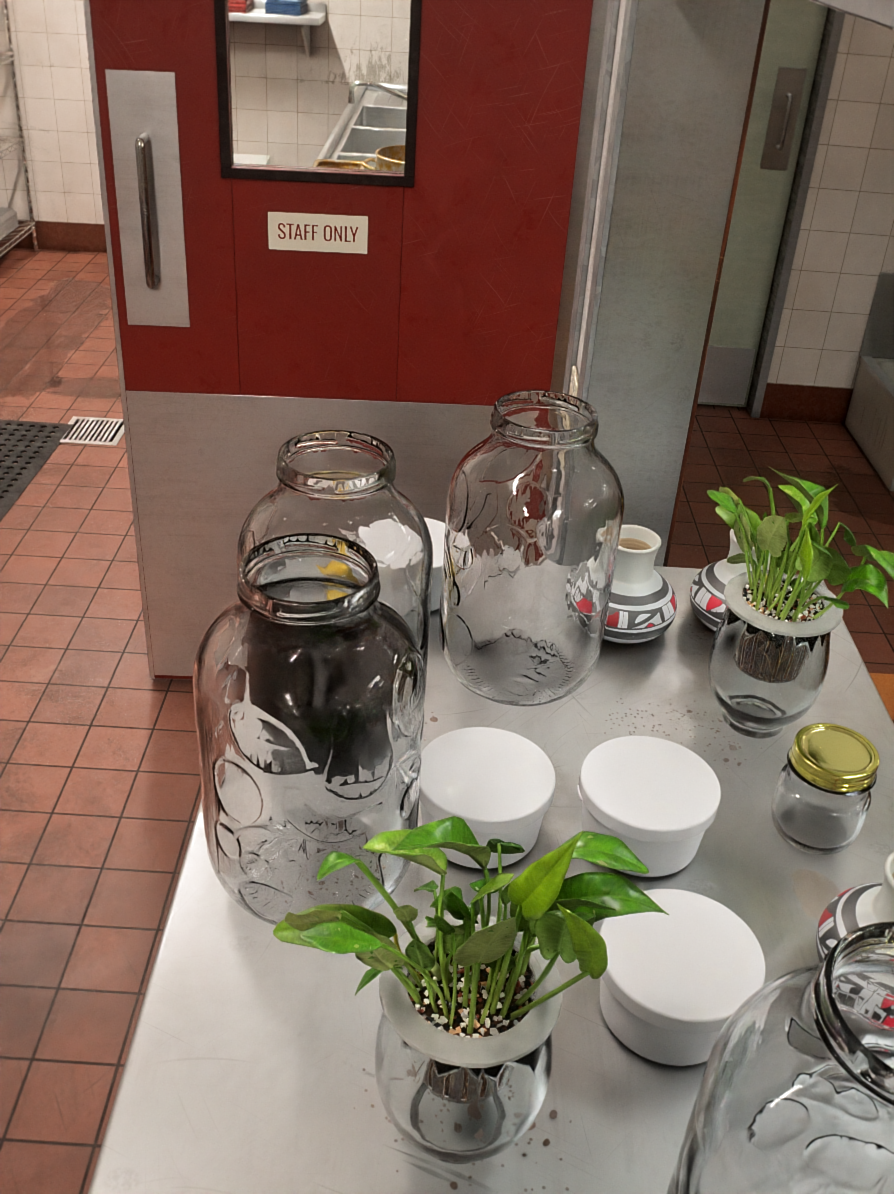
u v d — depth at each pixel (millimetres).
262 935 881
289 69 5455
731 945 810
